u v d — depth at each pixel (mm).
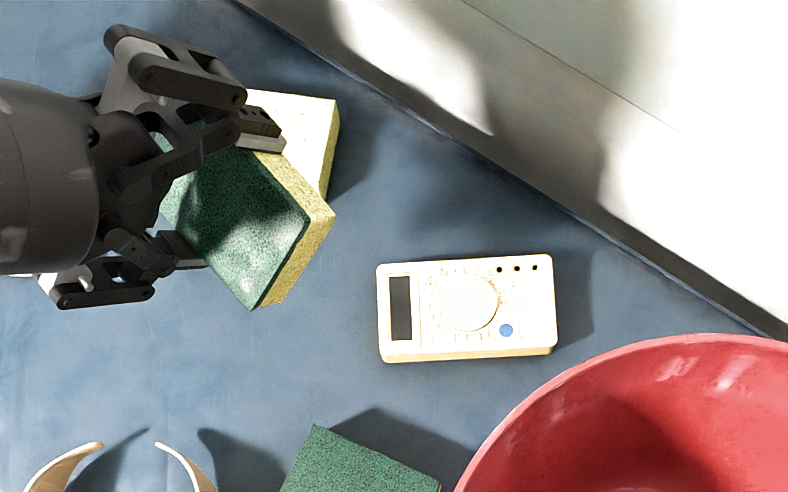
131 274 375
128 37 265
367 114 528
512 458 388
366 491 461
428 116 581
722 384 381
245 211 357
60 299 338
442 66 511
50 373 520
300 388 506
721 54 342
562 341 499
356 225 518
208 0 547
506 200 514
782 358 346
